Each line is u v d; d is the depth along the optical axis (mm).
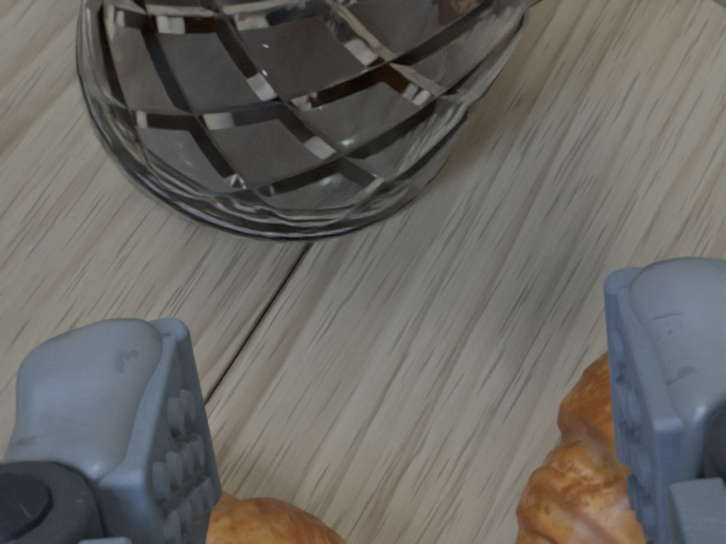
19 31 412
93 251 395
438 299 410
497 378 405
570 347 413
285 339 397
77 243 395
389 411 396
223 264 401
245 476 383
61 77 410
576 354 412
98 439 127
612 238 427
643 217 431
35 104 406
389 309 406
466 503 392
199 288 397
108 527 126
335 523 383
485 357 407
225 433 385
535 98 437
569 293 418
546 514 369
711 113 447
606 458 366
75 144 404
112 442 127
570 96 440
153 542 127
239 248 403
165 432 132
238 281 400
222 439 385
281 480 384
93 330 140
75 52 414
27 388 135
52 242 394
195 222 403
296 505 383
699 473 123
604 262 423
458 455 396
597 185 431
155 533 126
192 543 137
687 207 435
